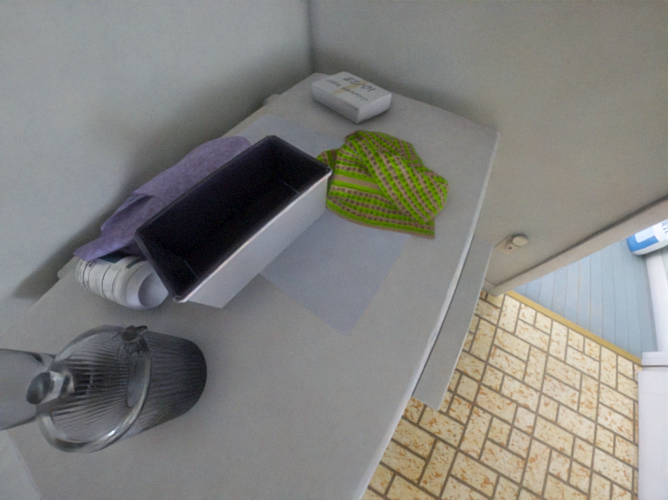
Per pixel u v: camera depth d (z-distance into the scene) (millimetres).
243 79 507
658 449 675
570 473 724
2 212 252
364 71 619
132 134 363
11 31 192
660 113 331
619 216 505
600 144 427
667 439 666
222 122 523
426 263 306
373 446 205
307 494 184
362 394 230
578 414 826
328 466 196
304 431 212
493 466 759
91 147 317
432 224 333
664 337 929
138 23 288
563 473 726
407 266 304
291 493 185
